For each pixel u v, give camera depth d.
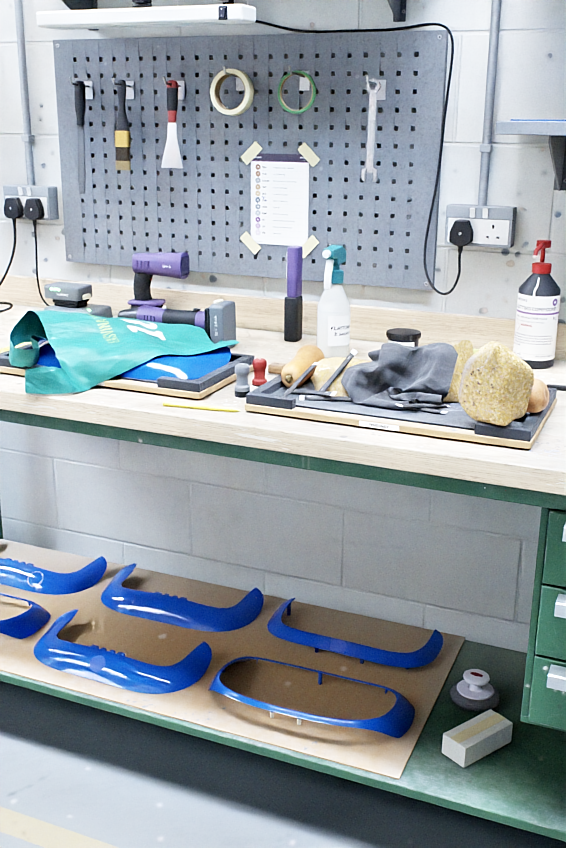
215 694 2.094
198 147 2.319
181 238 2.406
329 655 2.249
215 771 2.162
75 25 1.891
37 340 1.980
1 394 1.850
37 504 2.873
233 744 1.956
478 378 1.534
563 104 1.987
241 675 2.166
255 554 2.609
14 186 2.536
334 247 2.042
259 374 1.880
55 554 2.750
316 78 2.157
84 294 2.390
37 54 2.446
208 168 2.324
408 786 1.819
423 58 2.053
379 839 1.964
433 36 2.032
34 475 2.846
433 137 2.091
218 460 2.572
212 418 1.685
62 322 1.928
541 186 2.049
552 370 2.023
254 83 2.218
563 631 1.559
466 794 1.799
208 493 2.615
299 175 2.235
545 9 1.951
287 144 2.227
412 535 2.404
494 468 1.494
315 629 2.362
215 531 2.641
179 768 2.171
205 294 2.409
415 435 1.605
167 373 1.848
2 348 2.157
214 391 1.849
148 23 1.830
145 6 1.846
